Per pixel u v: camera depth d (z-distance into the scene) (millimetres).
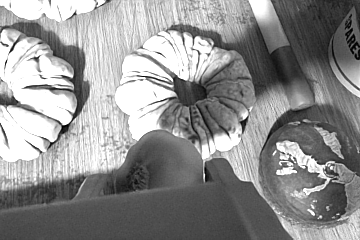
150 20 292
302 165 213
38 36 277
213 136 237
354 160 218
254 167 247
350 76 265
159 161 134
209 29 292
